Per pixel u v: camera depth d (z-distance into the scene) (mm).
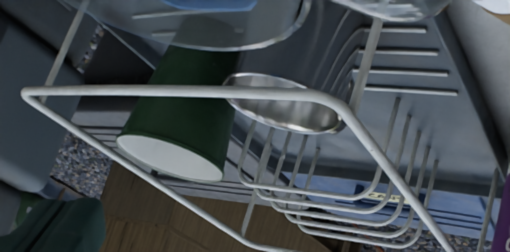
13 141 737
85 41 822
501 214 553
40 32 760
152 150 588
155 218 2641
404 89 560
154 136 505
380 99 599
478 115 530
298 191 602
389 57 522
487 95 536
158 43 618
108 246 2715
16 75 723
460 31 461
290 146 786
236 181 1466
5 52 703
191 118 516
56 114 524
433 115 596
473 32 456
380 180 760
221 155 537
